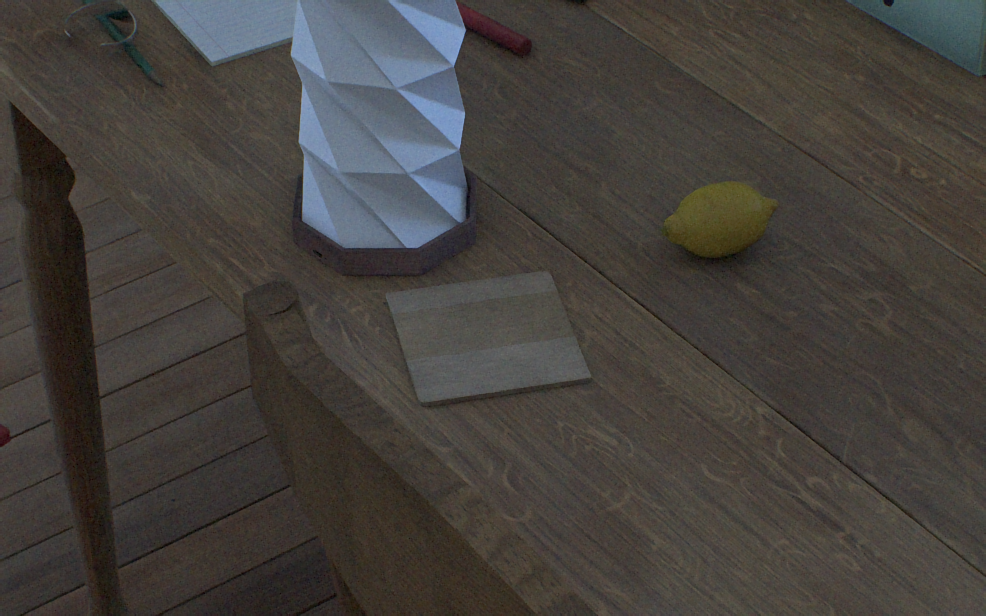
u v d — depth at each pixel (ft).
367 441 3.398
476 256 5.008
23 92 5.557
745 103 5.467
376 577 3.546
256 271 4.975
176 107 5.479
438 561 3.310
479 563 3.209
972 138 5.349
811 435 4.546
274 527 7.943
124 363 8.639
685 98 5.486
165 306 8.905
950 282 4.922
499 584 3.185
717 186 4.933
